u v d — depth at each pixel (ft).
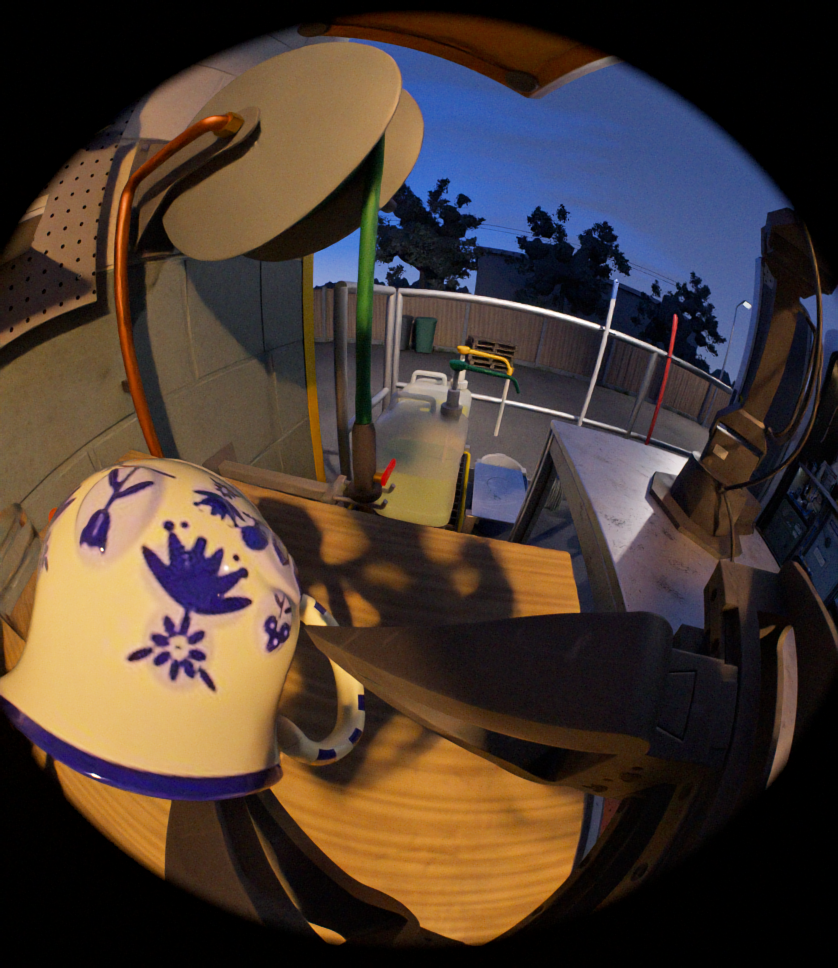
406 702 0.168
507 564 0.633
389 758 0.295
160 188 0.365
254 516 0.203
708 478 0.826
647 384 3.587
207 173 0.407
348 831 0.179
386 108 0.293
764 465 2.846
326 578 0.569
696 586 0.653
